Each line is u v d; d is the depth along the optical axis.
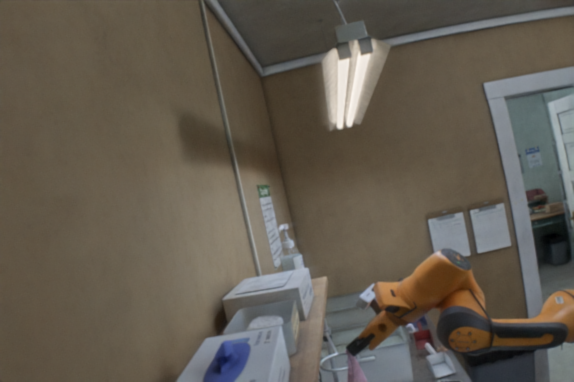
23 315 0.360
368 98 1.398
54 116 0.476
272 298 0.852
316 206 2.518
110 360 0.480
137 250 0.618
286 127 2.531
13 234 0.373
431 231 2.413
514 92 2.317
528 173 5.493
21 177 0.400
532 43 2.311
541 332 0.698
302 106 2.515
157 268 0.670
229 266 1.071
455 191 2.404
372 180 2.470
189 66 1.095
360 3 1.832
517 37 2.323
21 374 0.336
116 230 0.570
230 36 1.811
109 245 0.544
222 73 1.491
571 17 2.266
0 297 0.337
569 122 2.999
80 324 0.443
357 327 1.849
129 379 0.509
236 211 1.268
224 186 1.195
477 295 0.806
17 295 0.359
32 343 0.362
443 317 0.762
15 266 0.366
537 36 2.304
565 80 2.268
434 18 2.191
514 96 2.381
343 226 2.499
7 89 0.398
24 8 0.441
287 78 2.523
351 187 2.488
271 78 2.536
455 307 0.765
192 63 1.130
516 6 2.157
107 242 0.541
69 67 0.526
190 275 0.802
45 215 0.427
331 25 2.047
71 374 0.404
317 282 1.167
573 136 2.977
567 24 2.272
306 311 0.868
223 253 1.045
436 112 2.408
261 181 1.808
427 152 2.421
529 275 2.332
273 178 2.177
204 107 1.161
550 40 2.293
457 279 0.795
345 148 2.487
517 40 2.324
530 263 2.330
